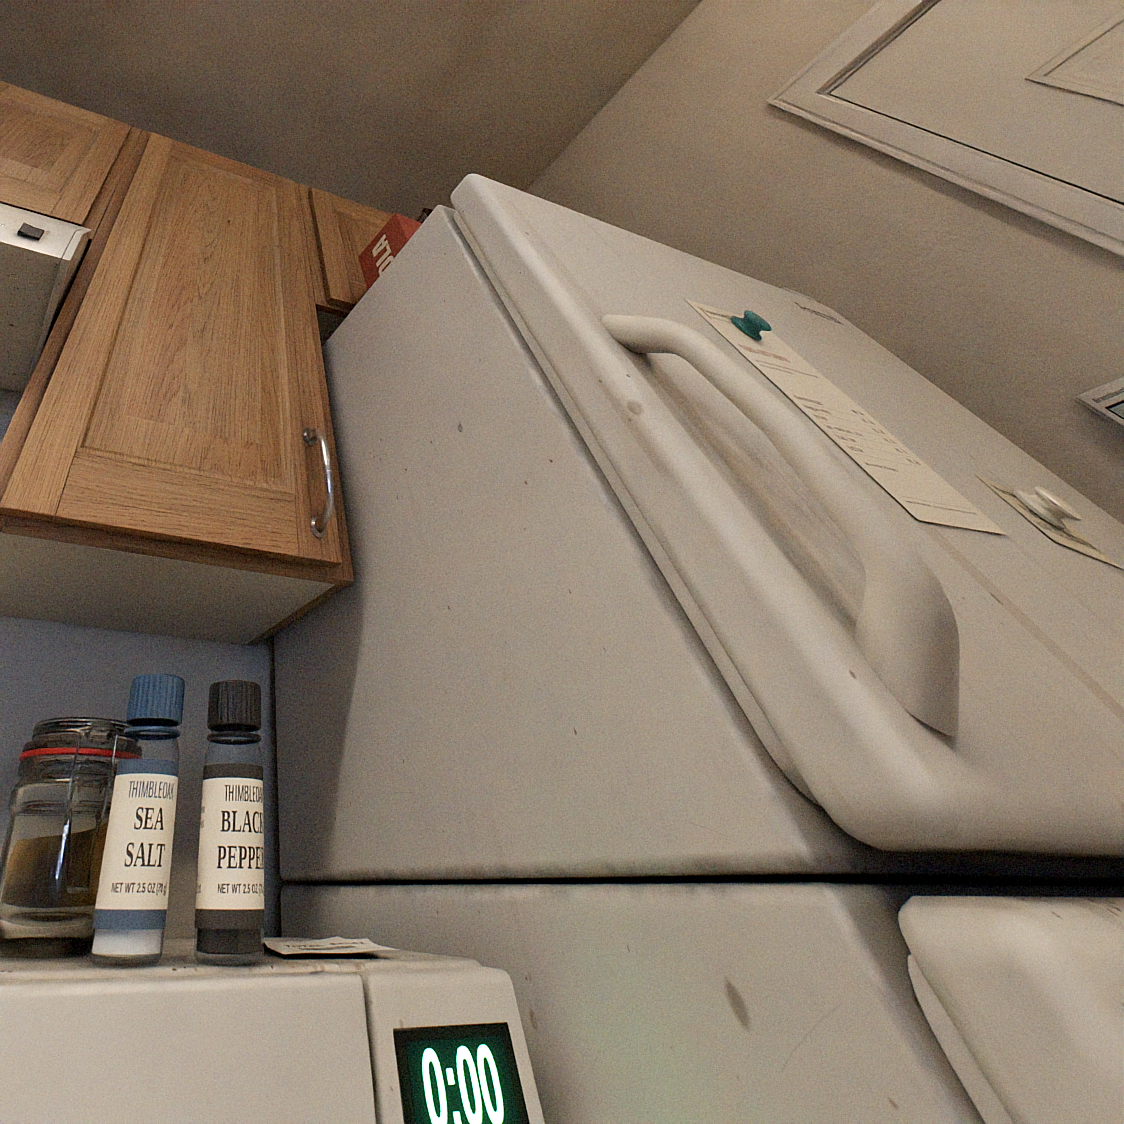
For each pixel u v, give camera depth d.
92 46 1.318
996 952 0.167
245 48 1.319
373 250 0.822
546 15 1.266
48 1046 0.208
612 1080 0.236
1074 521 0.438
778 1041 0.198
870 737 0.204
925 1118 0.168
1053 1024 0.155
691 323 0.468
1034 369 0.637
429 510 0.464
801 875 0.232
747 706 0.244
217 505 0.503
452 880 0.383
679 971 0.228
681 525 0.284
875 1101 0.176
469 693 0.367
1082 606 0.331
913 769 0.194
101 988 0.222
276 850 0.516
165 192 0.922
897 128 0.823
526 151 1.499
